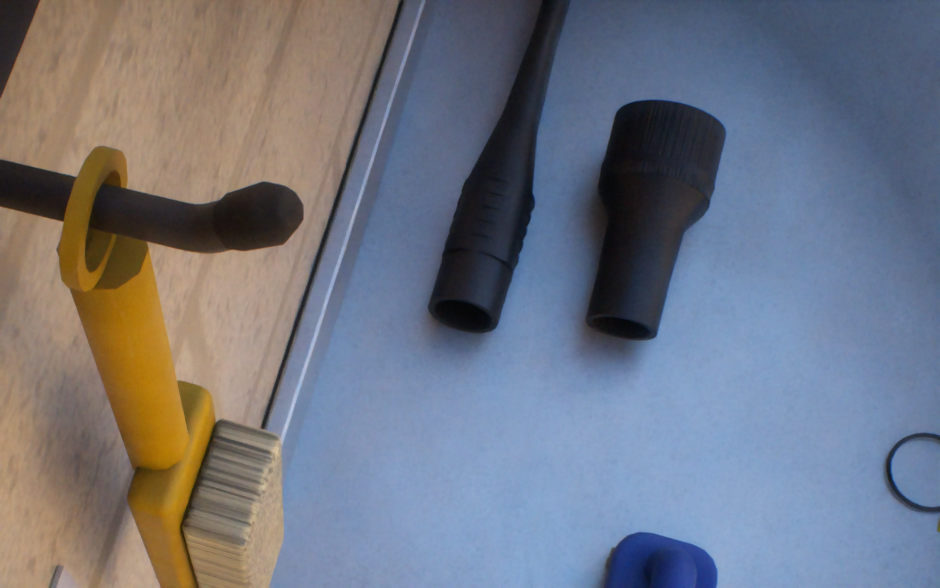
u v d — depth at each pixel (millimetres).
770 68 988
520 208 917
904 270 947
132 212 296
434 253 954
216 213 286
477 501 909
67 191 298
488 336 938
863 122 976
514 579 895
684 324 939
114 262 321
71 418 476
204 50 511
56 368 446
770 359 932
